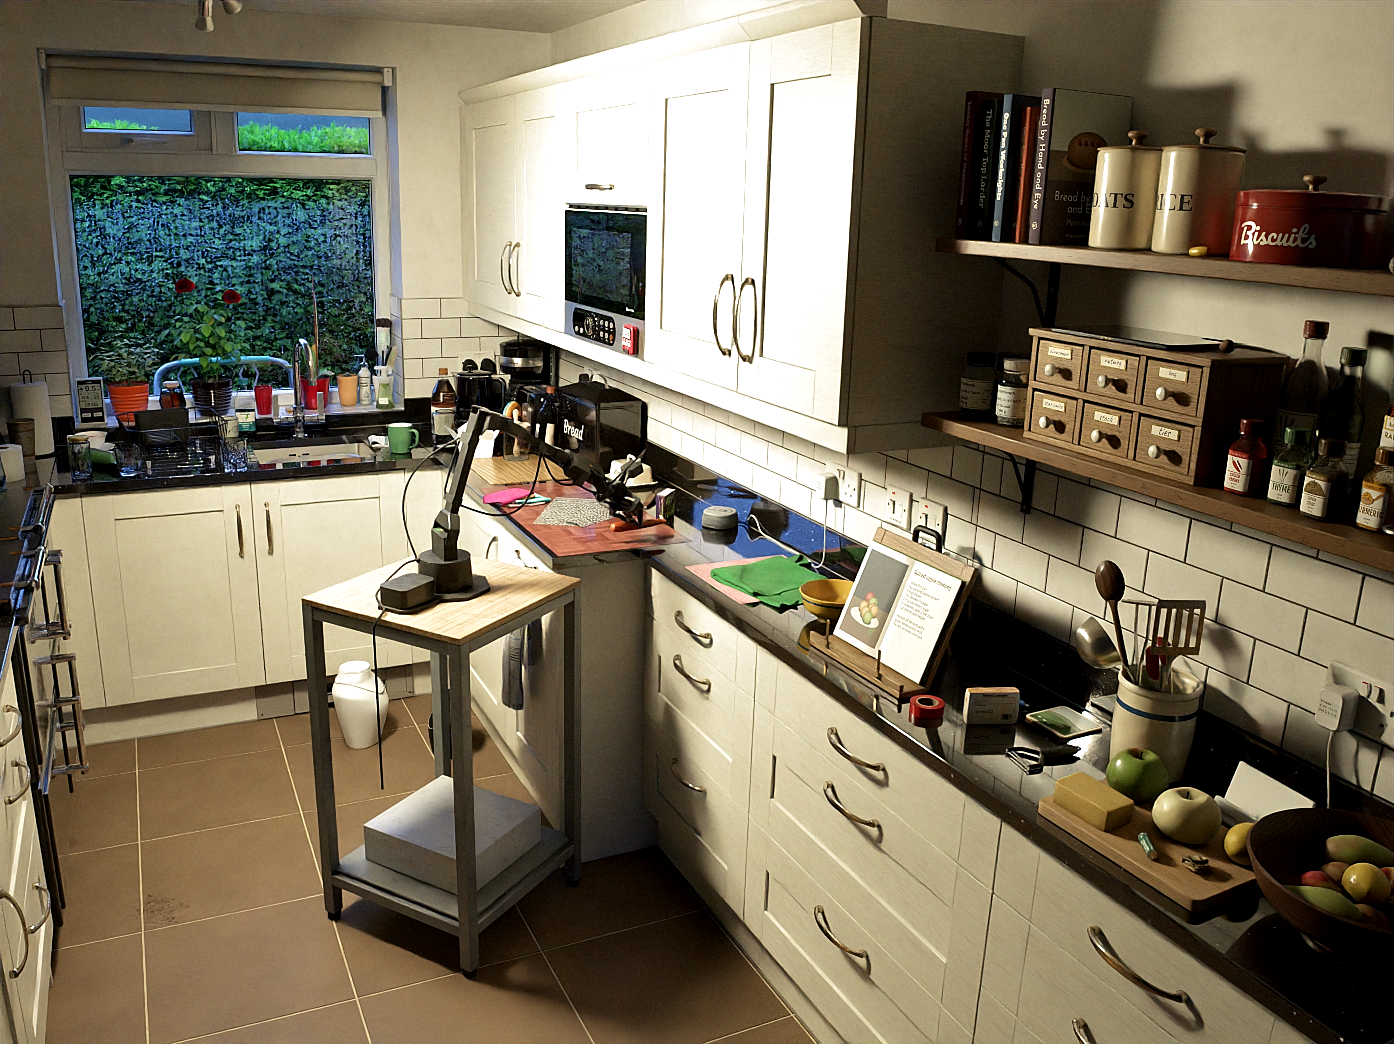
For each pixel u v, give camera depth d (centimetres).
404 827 283.2
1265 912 147.0
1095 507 202.1
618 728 309.0
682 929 287.4
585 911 293.4
